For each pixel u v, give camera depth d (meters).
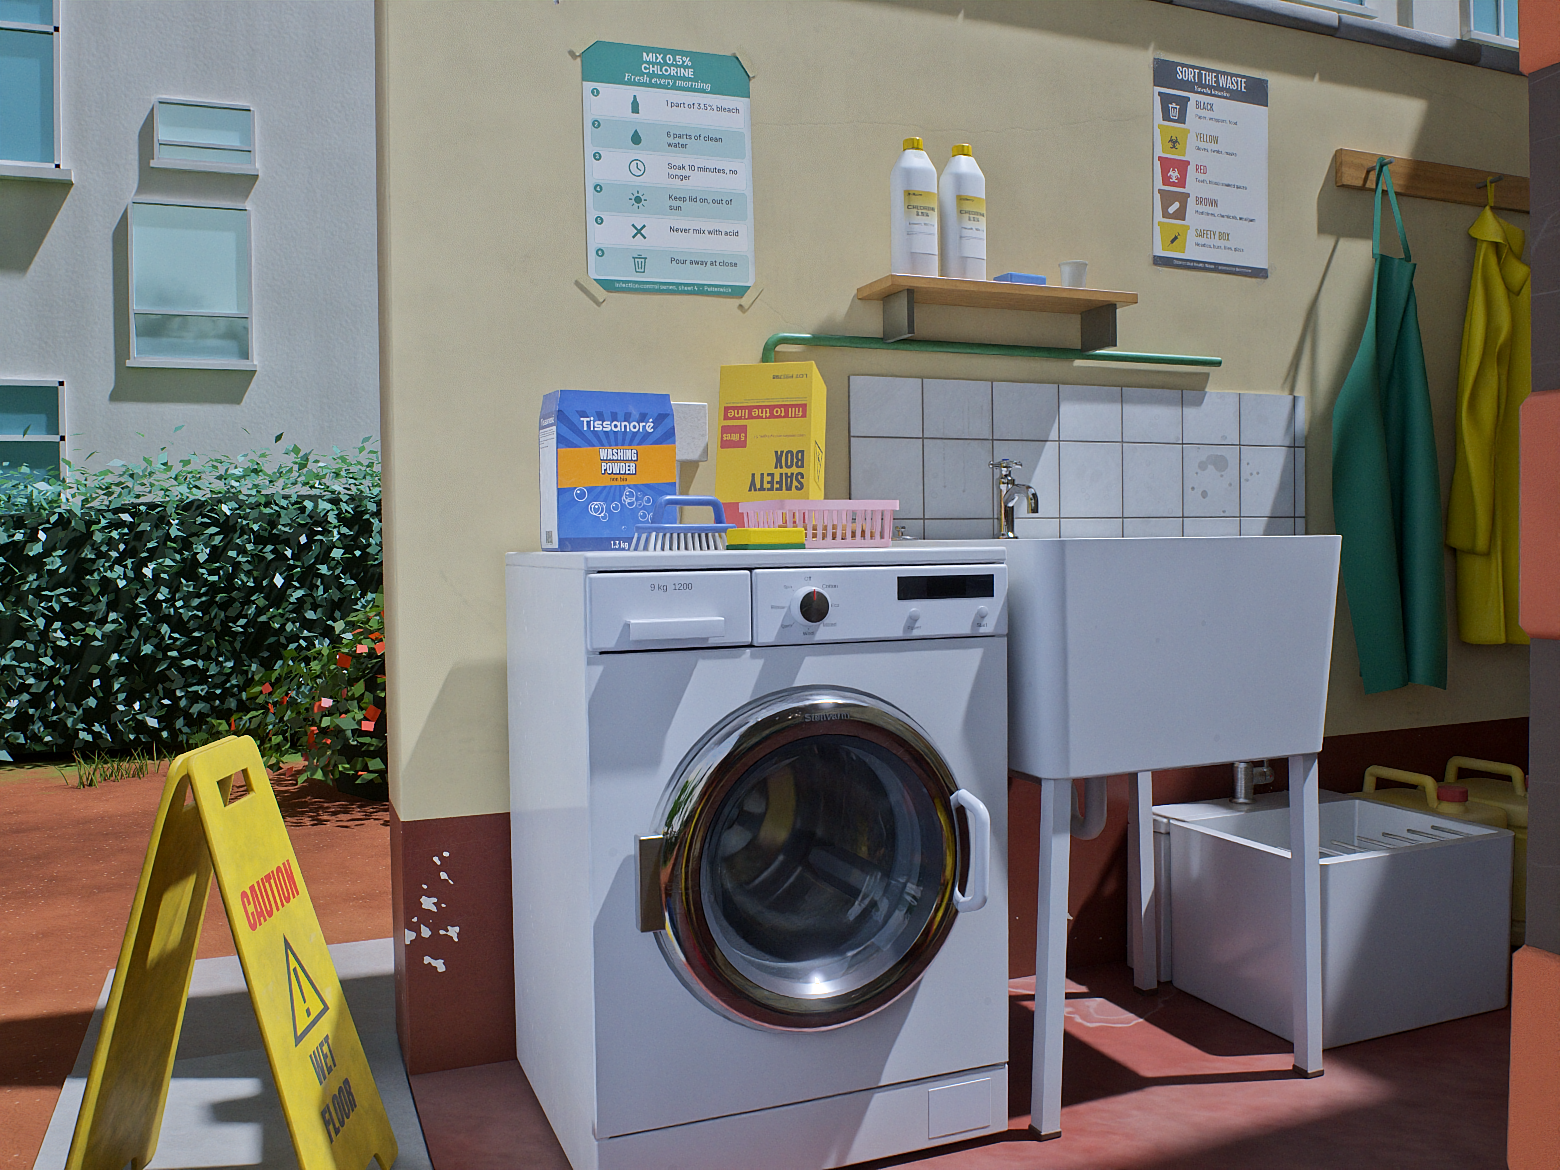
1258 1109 1.881
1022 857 2.473
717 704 1.613
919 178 2.231
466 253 2.047
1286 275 2.684
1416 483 2.701
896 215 2.241
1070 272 2.479
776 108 2.241
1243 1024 2.216
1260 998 2.190
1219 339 2.621
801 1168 1.677
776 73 2.239
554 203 2.099
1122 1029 2.207
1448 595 2.889
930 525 2.369
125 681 5.405
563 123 2.100
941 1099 1.753
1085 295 2.328
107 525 5.549
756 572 1.625
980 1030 1.772
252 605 5.534
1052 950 1.796
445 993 2.066
